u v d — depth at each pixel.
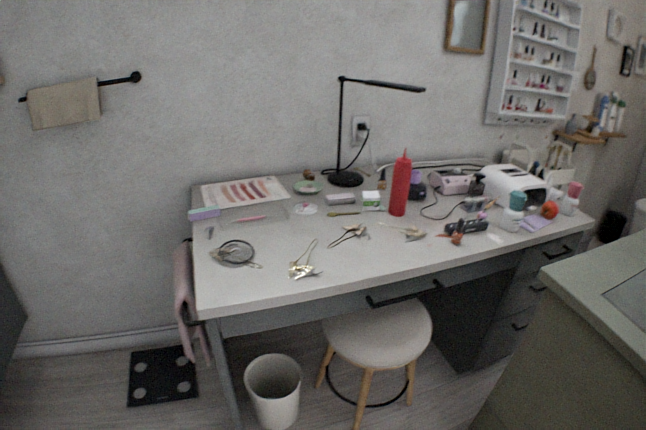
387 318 1.029
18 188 0.984
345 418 1.208
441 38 1.229
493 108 1.411
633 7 1.441
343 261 0.829
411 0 1.121
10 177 0.956
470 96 1.399
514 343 1.297
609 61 1.579
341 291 0.767
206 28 0.977
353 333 0.981
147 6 0.883
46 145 0.963
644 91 1.843
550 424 0.621
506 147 1.608
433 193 1.188
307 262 0.803
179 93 1.049
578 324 0.565
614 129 1.789
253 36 1.036
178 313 0.866
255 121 1.179
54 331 1.291
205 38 0.991
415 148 1.439
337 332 0.996
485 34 1.249
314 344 1.540
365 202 1.049
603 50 1.523
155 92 1.021
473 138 1.513
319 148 1.304
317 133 1.273
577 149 1.823
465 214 1.055
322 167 1.347
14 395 1.097
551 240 1.016
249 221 0.989
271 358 1.188
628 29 1.512
